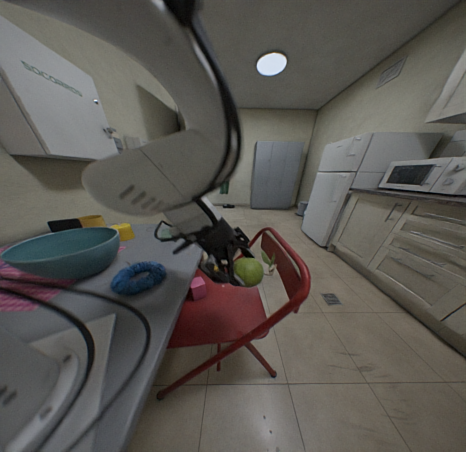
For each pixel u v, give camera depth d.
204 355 0.684
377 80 1.667
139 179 0.113
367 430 0.488
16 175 0.541
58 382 0.169
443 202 0.700
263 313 0.505
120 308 0.278
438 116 0.949
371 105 1.737
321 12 1.139
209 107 0.103
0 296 0.300
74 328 0.235
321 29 1.272
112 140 0.783
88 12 0.069
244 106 2.753
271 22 1.219
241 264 0.290
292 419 0.508
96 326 0.238
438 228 0.744
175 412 0.520
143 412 0.519
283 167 2.974
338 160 1.396
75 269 0.306
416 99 1.307
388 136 1.116
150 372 0.190
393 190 1.091
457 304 0.678
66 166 0.702
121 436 0.143
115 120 0.987
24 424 0.138
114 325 0.245
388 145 1.147
